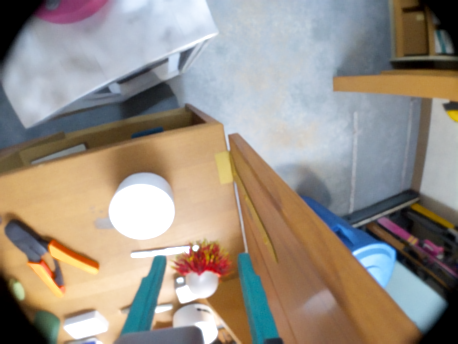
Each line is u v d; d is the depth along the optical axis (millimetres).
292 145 1569
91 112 1166
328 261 113
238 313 473
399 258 2230
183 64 771
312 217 150
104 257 450
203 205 471
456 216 1656
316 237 131
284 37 1306
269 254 244
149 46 361
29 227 382
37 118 347
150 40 359
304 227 142
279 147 1547
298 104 1477
